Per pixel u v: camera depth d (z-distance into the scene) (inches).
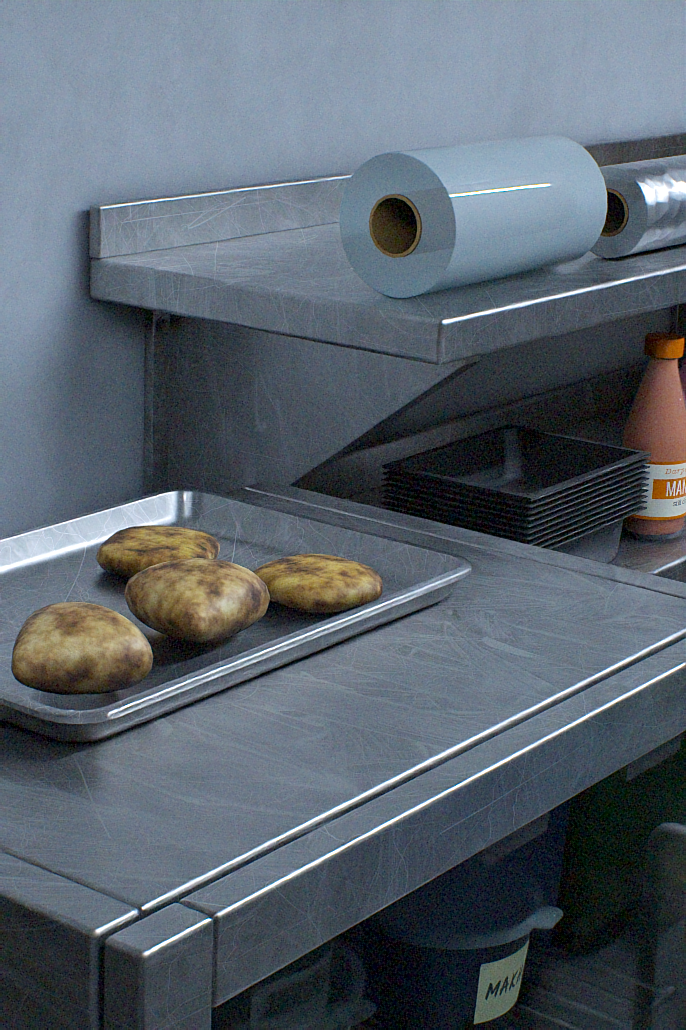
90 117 59.96
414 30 71.69
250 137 65.84
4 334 58.93
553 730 40.39
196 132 63.74
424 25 72.10
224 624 42.96
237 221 65.05
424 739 39.50
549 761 40.27
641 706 43.02
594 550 65.05
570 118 81.02
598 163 82.03
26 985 32.90
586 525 63.60
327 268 60.34
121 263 60.01
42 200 59.08
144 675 40.49
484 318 54.90
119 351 62.93
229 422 63.29
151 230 61.95
